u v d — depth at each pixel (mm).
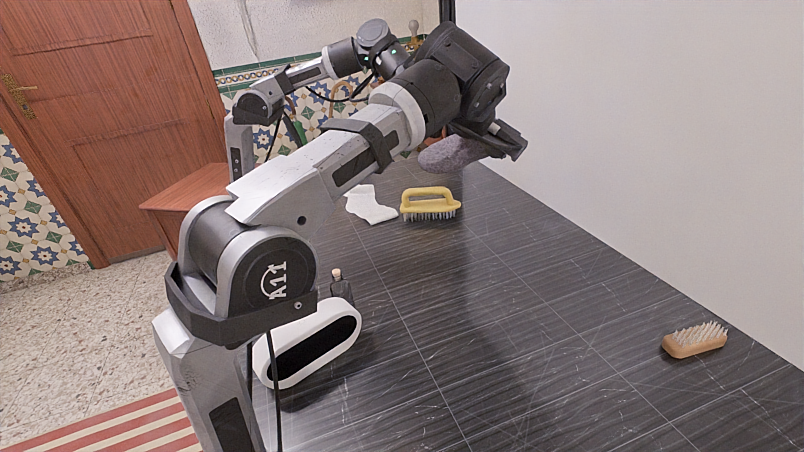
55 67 1931
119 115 2112
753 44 521
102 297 2195
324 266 936
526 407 577
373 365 674
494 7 1026
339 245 1006
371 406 609
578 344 660
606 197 841
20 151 2032
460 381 627
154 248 2511
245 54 2161
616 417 549
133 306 2092
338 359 694
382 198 1199
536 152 1028
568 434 537
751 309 619
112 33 1939
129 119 2135
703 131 613
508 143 478
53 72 1938
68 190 2205
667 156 682
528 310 739
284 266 247
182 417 1470
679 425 530
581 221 937
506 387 609
